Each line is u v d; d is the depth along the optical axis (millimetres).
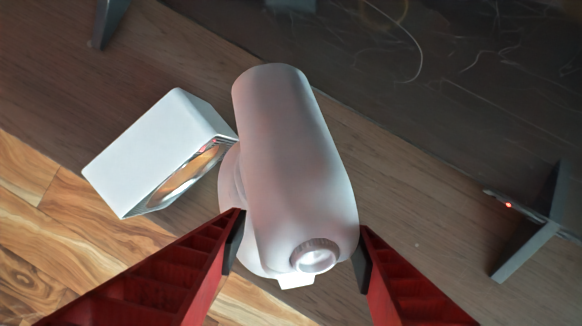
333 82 463
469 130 357
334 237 118
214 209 643
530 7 165
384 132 624
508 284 605
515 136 309
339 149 629
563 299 599
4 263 1281
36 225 1276
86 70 665
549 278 601
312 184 118
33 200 1278
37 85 671
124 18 661
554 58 188
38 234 1274
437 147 484
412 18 226
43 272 1270
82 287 1259
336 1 258
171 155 487
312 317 627
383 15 241
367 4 239
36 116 670
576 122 235
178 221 647
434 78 289
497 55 213
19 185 1283
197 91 649
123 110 658
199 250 116
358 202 625
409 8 217
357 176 626
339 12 272
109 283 84
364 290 118
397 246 619
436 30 224
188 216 646
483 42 209
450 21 207
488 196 610
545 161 325
